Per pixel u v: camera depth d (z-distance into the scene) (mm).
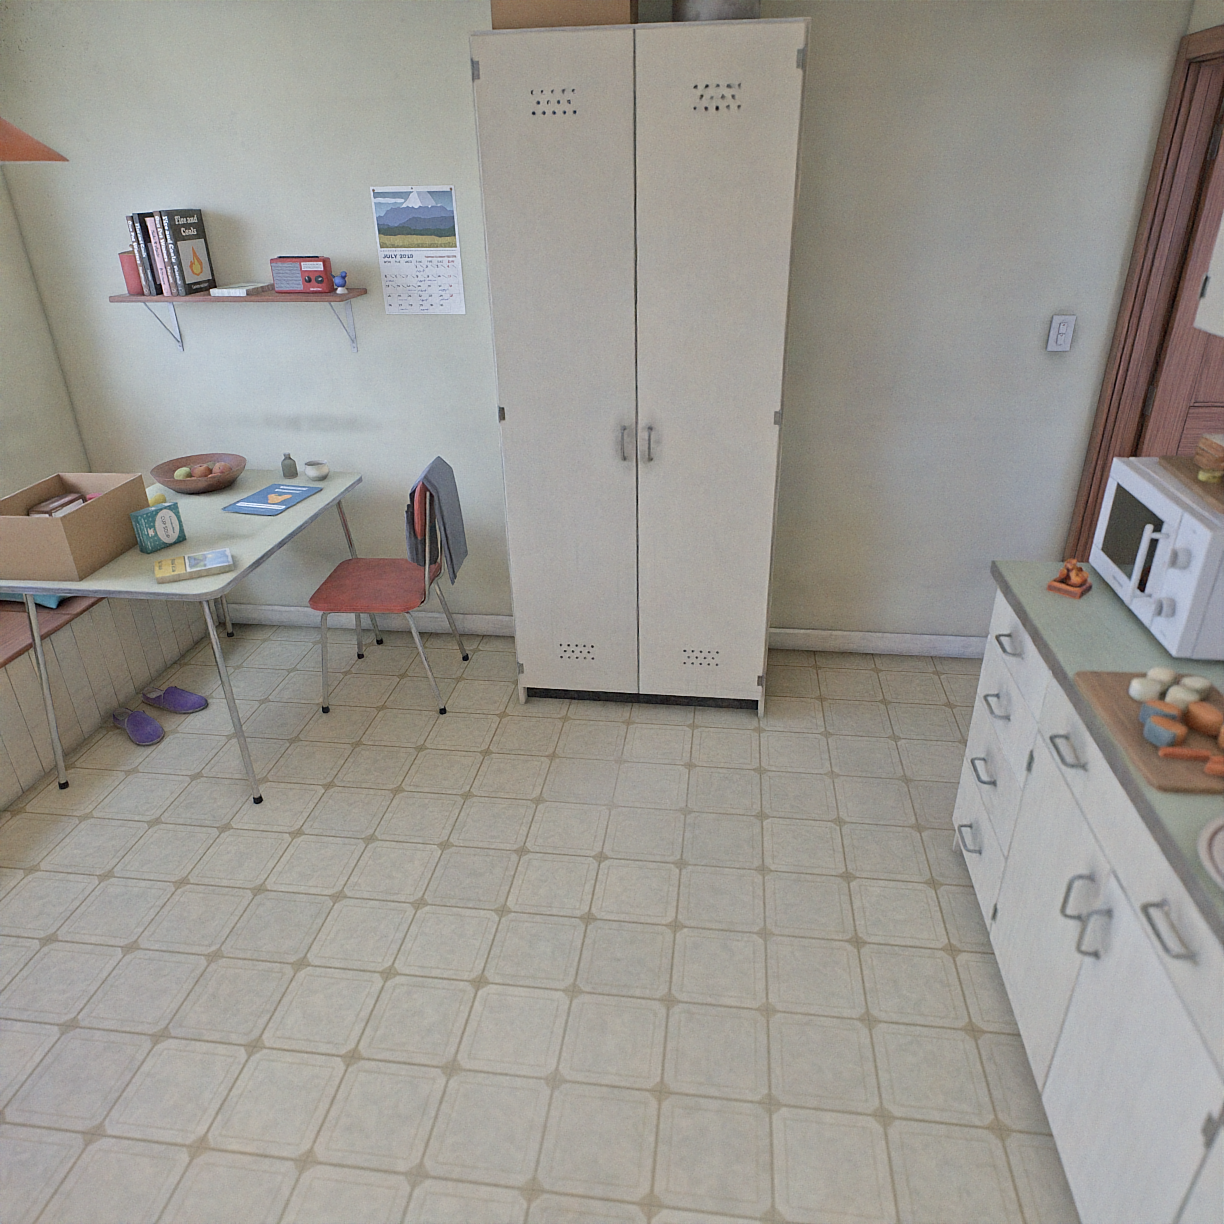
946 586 3379
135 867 2500
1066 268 2844
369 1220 1642
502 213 2477
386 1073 1911
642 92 2301
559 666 3119
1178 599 1647
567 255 2504
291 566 3722
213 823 2666
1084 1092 1526
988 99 2669
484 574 3619
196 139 3017
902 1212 1638
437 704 3177
